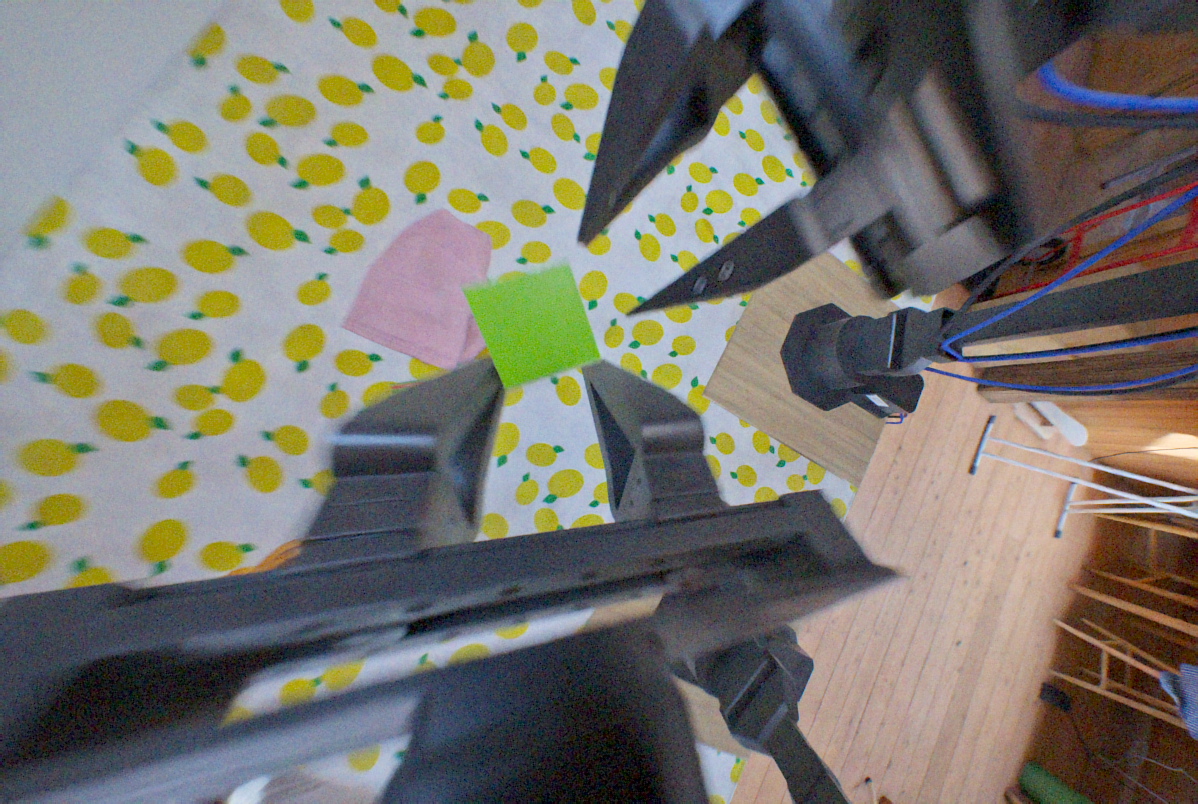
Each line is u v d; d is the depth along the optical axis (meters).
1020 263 1.827
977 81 0.070
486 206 0.475
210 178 0.397
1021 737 1.783
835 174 0.089
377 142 0.442
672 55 0.087
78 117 0.352
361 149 0.437
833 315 0.599
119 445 0.372
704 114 0.123
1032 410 1.844
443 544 0.068
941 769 1.634
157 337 0.382
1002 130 0.071
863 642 1.529
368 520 0.055
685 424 0.081
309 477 0.415
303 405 0.415
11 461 0.350
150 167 0.383
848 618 1.511
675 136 0.120
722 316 0.567
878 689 1.546
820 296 0.604
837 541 0.073
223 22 0.403
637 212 0.532
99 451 0.367
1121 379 1.296
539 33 0.499
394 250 0.438
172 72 0.390
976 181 1.786
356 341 0.431
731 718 0.389
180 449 0.385
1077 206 2.006
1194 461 1.643
